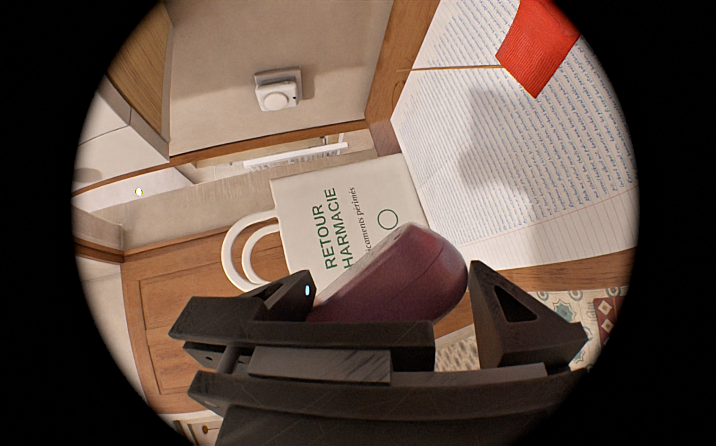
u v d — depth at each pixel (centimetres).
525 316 8.9
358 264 13.0
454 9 23.7
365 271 11.0
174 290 117.4
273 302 9.2
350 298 10.9
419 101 35.5
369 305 10.5
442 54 27.9
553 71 16.0
